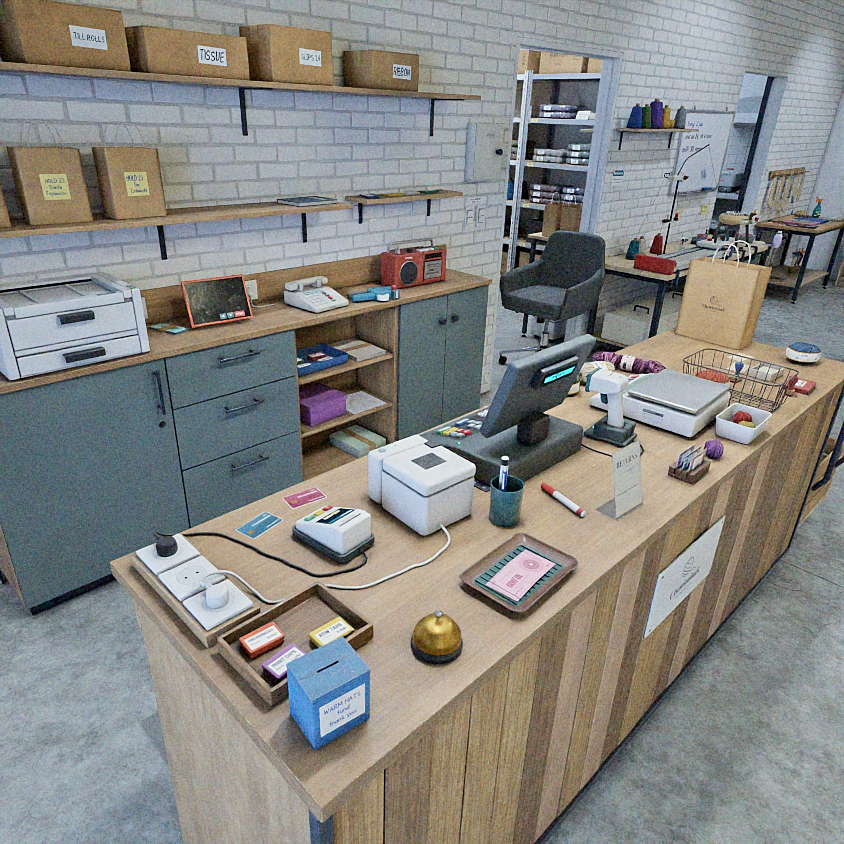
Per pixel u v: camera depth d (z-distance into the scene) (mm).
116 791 1763
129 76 2022
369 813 945
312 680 864
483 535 1334
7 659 2163
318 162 2866
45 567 2247
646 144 4748
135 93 2270
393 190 3217
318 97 2764
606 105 4318
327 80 2523
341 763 861
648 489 1522
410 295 3072
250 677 960
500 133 3511
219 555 1249
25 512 2138
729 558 2035
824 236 7716
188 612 1070
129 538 2437
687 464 1573
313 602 1127
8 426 2015
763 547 2361
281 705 941
